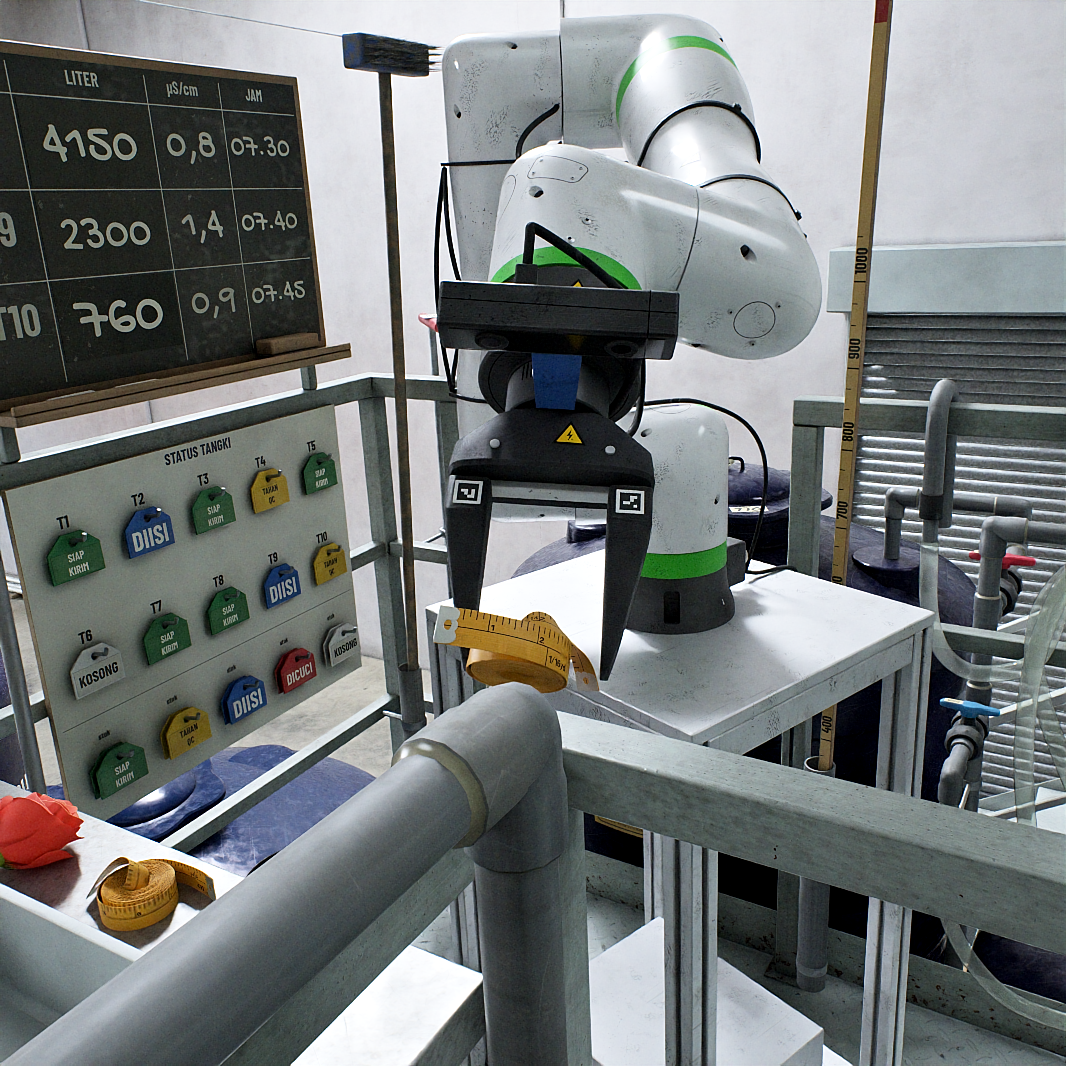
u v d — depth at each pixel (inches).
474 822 12.61
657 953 60.85
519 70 39.24
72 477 54.97
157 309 58.30
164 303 58.66
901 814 19.50
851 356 54.89
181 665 62.94
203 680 64.61
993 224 238.55
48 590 54.56
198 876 28.75
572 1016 25.43
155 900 27.57
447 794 12.26
